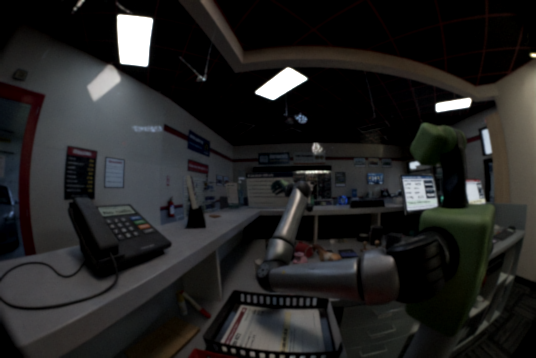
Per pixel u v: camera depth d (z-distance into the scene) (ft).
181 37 5.932
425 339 0.668
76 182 5.149
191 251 1.245
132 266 0.796
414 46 3.458
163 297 1.442
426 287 0.505
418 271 0.559
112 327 0.696
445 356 0.433
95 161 6.290
